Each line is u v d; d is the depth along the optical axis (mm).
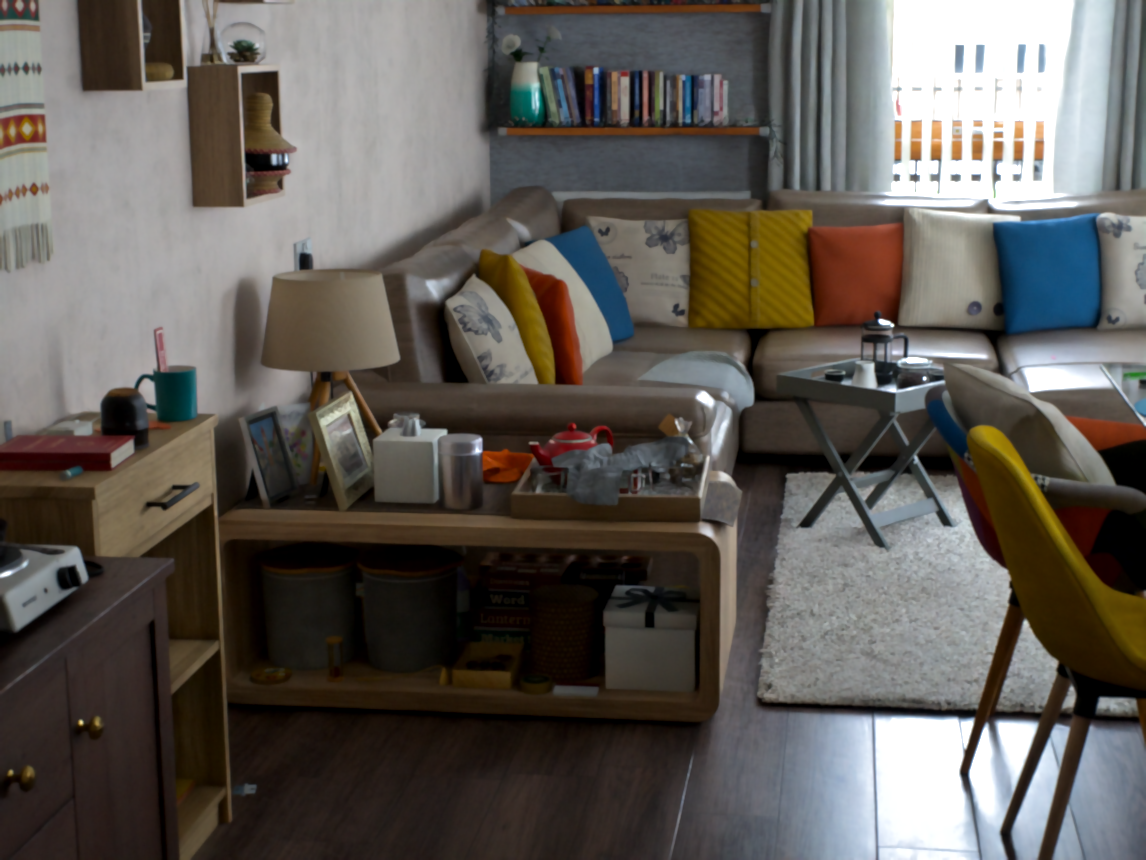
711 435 5138
